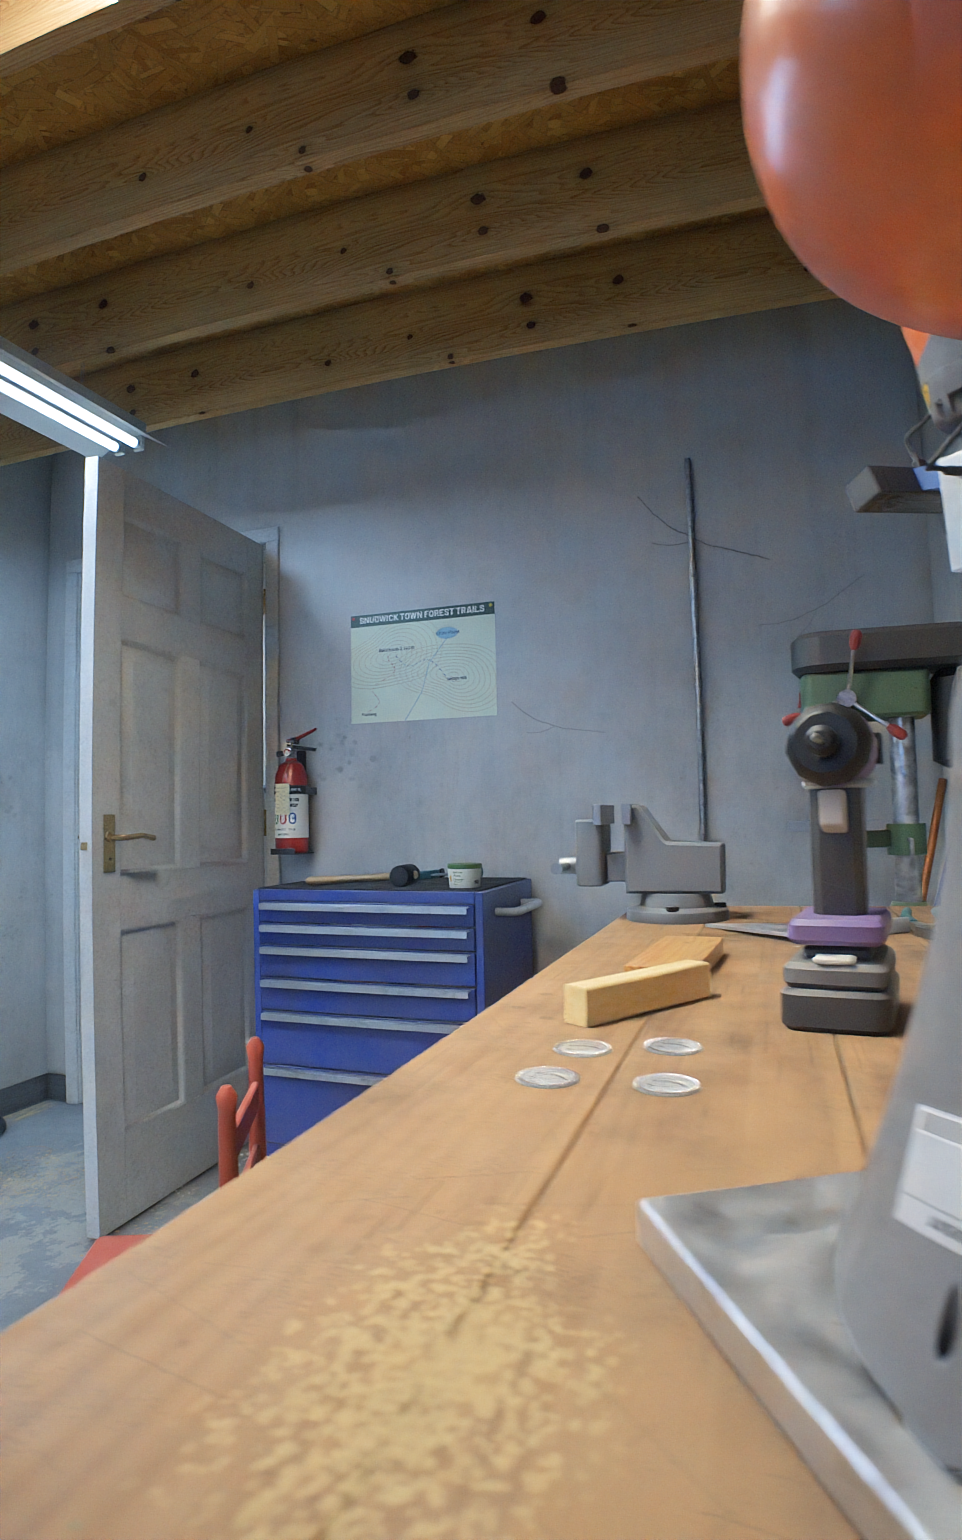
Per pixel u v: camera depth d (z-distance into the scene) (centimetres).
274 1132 230.8
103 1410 21.7
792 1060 52.9
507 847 264.2
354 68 156.4
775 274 208.1
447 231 193.1
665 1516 18.0
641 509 255.7
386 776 278.4
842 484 237.4
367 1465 19.7
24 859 314.3
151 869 234.8
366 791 280.5
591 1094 47.8
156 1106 232.3
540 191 186.2
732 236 212.0
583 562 260.7
